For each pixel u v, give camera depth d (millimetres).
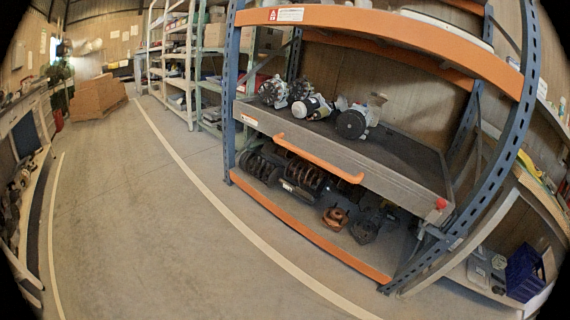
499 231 555
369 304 598
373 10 353
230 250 787
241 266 727
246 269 718
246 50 1014
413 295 604
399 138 816
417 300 573
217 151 1494
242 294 611
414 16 321
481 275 428
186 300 523
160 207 899
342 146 583
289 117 792
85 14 1664
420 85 775
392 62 830
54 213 485
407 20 310
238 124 1603
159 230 774
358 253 716
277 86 818
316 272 747
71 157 971
